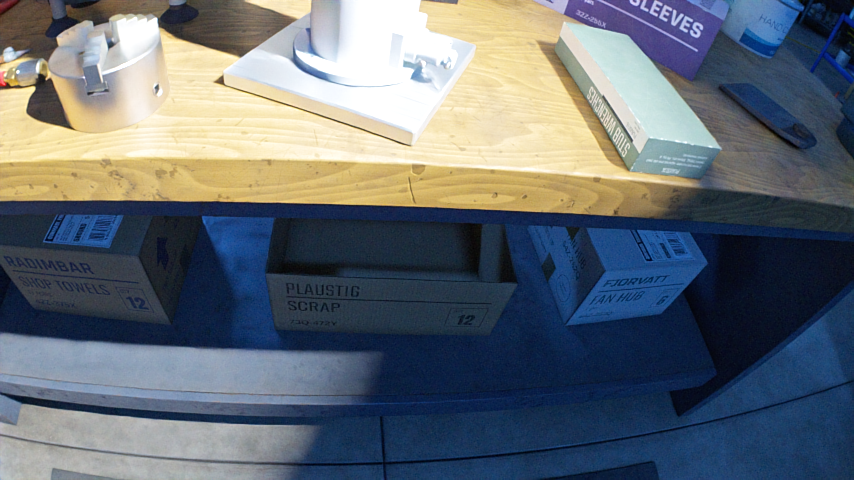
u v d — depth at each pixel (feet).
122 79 1.025
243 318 3.168
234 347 3.019
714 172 1.407
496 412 3.738
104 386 2.659
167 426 3.226
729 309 3.367
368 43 1.225
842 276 2.304
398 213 1.463
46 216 2.488
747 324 3.156
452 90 1.429
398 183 1.230
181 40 1.442
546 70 1.629
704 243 3.699
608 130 1.410
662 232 3.299
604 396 3.345
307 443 3.356
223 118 1.193
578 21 2.041
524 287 3.706
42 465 2.770
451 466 3.403
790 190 1.454
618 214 1.407
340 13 1.161
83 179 1.086
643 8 1.809
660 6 1.755
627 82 1.408
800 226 1.568
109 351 2.817
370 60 1.268
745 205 1.429
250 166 1.133
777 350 2.916
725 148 1.532
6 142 1.030
